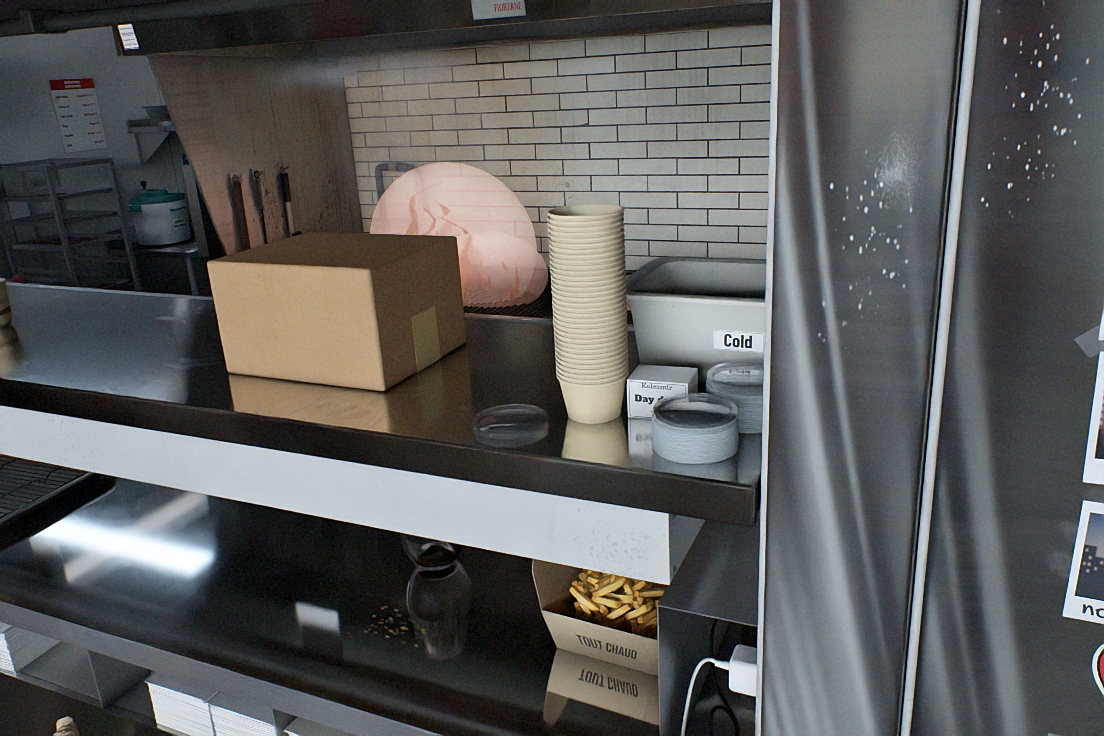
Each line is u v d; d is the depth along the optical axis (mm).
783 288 552
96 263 5482
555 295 700
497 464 693
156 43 2932
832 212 525
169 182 5935
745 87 3203
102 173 5466
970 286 511
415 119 3825
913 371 535
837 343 549
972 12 462
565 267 681
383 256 838
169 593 1086
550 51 3469
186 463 864
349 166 4004
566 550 700
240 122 3379
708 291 892
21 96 4958
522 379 840
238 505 1301
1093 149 464
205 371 921
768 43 3123
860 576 594
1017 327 507
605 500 661
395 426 746
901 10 476
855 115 502
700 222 3438
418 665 925
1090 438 510
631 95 3390
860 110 500
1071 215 478
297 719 954
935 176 495
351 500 784
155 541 1213
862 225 520
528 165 3669
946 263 508
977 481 545
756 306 729
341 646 964
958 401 534
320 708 891
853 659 616
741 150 3283
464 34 3379
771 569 621
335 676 916
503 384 830
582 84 3458
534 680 892
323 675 919
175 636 1000
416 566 1111
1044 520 536
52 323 1154
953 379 532
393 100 3843
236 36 2786
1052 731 577
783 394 575
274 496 825
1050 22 454
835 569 600
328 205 3894
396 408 786
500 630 974
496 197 3586
